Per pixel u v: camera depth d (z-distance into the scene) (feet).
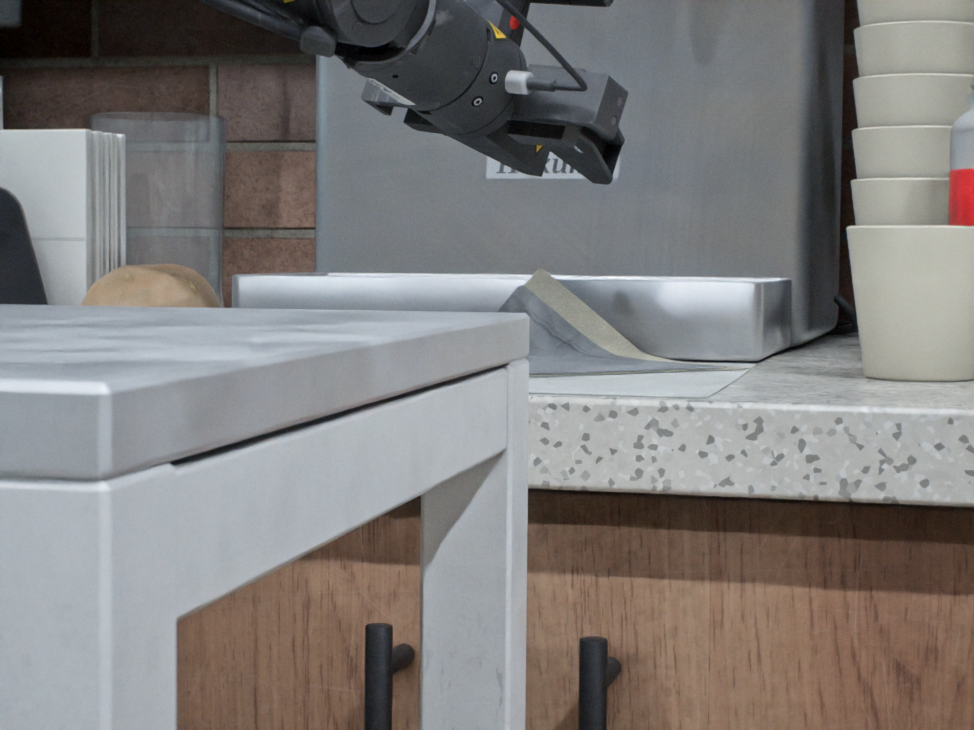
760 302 3.515
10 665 1.039
